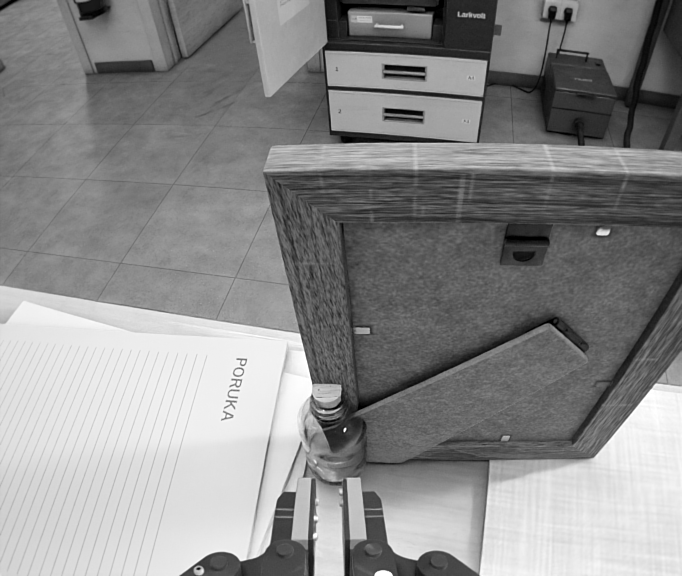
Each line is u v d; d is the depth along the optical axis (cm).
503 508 30.1
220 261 170.0
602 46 210.9
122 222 187.0
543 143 204.8
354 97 186.0
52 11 382.5
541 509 29.8
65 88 272.4
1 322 42.8
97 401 35.3
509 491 30.7
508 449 30.7
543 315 20.7
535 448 30.4
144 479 31.4
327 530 30.4
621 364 23.2
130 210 191.4
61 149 226.8
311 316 21.2
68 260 175.7
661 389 34.8
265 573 12.9
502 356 22.0
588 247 17.5
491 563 28.0
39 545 28.6
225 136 220.4
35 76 290.6
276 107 234.1
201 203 190.7
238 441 32.9
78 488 31.1
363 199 16.2
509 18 212.6
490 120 217.5
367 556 13.7
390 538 29.8
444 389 24.6
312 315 21.2
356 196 16.1
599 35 207.4
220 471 31.6
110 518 29.7
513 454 31.3
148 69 273.0
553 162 14.9
